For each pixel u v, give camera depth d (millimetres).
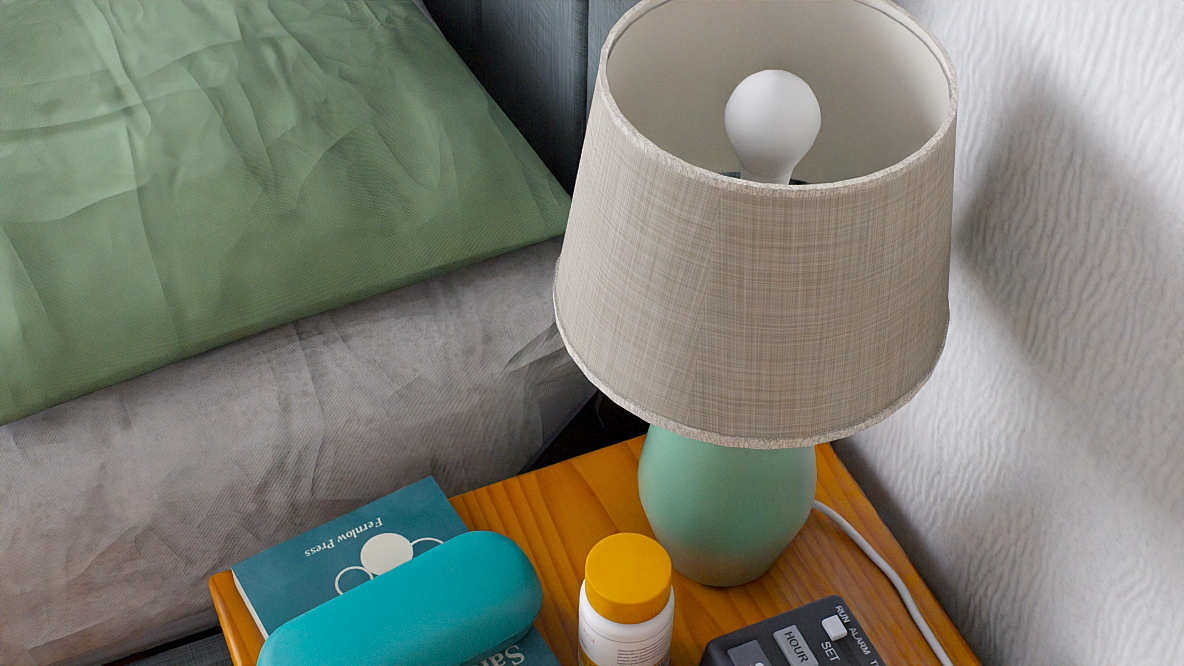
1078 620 831
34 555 941
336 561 905
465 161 1006
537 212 1015
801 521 879
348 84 1016
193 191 951
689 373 711
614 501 963
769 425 720
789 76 702
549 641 894
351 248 973
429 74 1047
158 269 938
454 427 1017
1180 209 663
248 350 996
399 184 995
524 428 1049
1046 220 756
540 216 1015
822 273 670
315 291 970
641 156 665
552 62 1143
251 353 993
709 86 806
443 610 834
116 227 942
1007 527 872
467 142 1014
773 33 778
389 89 1024
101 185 952
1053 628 857
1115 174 697
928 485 946
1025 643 890
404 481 1033
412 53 1054
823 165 842
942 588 967
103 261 935
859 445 1019
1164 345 699
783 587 922
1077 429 781
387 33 1058
